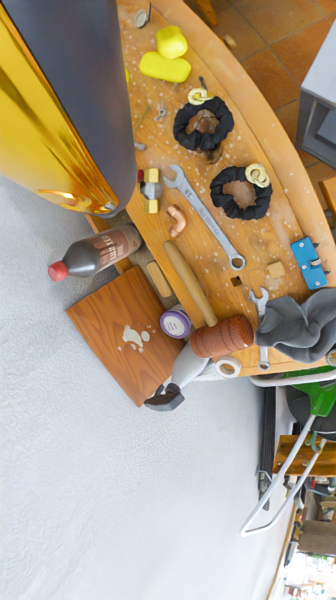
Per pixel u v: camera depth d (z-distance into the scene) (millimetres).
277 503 1070
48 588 203
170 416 609
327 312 341
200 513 577
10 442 292
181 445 611
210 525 593
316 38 451
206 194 359
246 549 712
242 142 285
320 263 321
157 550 419
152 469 505
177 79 246
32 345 380
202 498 607
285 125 773
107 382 487
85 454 394
